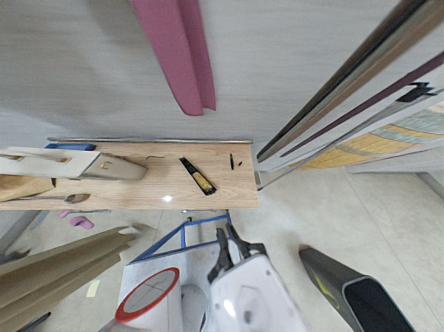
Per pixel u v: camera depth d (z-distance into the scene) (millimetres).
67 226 883
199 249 362
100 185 334
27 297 370
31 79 211
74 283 498
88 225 880
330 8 129
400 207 1046
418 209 1041
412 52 170
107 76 205
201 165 384
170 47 128
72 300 676
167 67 150
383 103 268
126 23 141
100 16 135
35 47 164
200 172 369
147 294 204
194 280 322
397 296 727
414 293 737
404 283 762
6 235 790
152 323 169
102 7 128
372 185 1163
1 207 293
